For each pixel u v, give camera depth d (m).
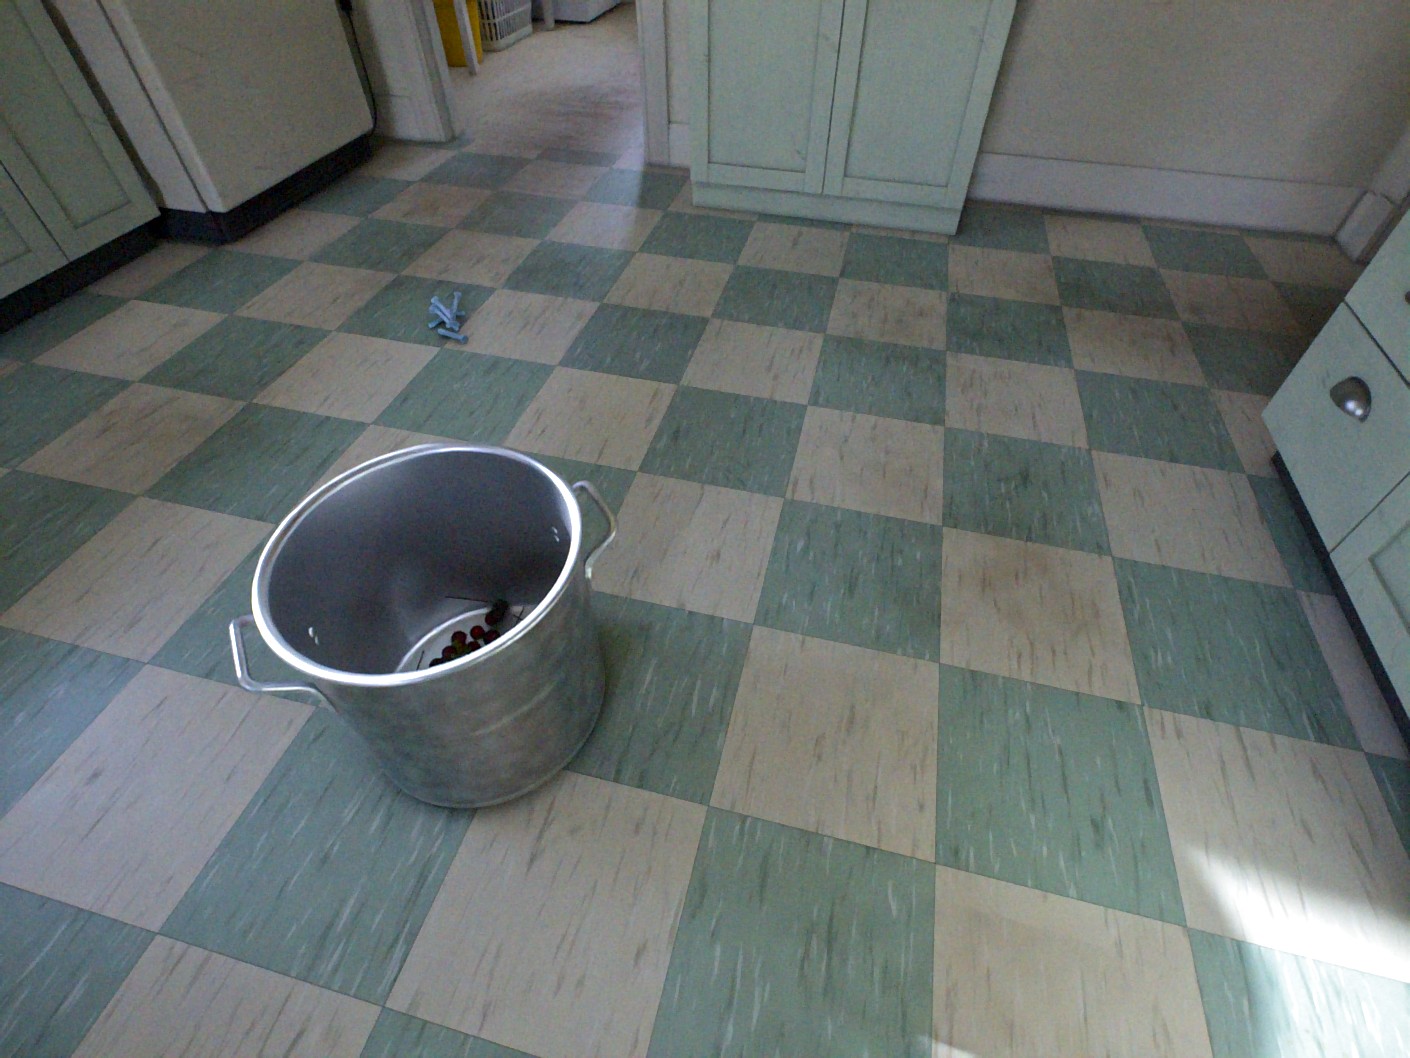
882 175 2.087
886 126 1.993
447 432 1.486
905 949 0.830
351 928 0.839
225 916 0.846
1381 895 0.878
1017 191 2.326
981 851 0.909
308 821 0.925
